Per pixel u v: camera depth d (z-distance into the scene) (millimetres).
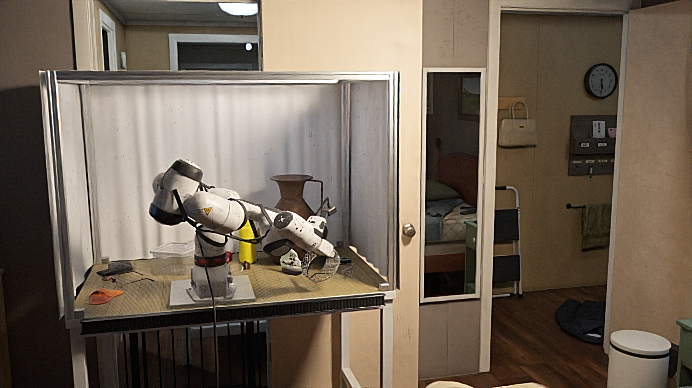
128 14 4837
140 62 5240
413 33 2990
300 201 2727
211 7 4477
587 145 4838
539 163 4852
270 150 2932
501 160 4769
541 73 4741
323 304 2281
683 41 3020
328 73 2186
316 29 2941
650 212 3302
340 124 2986
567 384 3402
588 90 4827
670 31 3105
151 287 2432
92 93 2695
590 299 4790
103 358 2814
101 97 2708
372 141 2654
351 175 2998
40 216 2861
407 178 3097
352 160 2975
